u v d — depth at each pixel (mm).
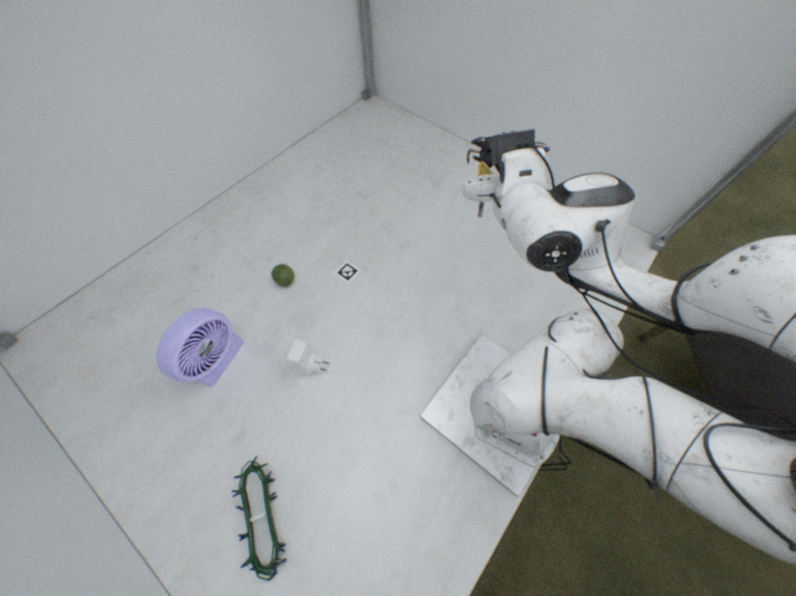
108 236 952
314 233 1083
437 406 819
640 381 404
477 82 1114
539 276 1020
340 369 876
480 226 1108
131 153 883
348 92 1349
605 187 448
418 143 1296
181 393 841
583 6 811
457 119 1265
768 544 297
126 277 995
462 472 768
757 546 309
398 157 1257
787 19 639
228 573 677
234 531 710
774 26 654
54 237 855
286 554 693
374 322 940
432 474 766
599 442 415
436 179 1206
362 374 871
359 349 902
